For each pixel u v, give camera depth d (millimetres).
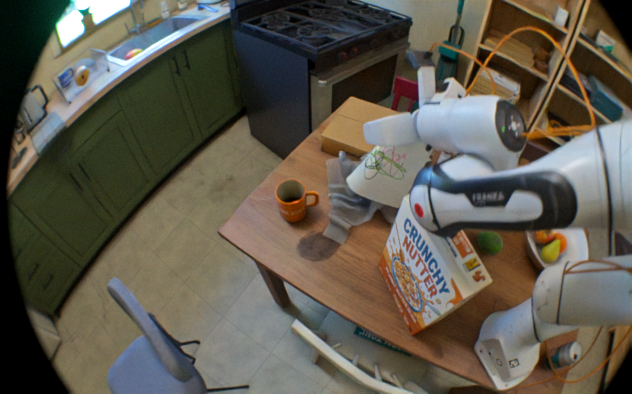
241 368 1200
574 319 312
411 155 653
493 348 576
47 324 991
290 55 1227
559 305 326
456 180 337
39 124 850
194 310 1350
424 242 482
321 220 830
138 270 1441
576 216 207
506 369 532
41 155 794
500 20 1547
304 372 1215
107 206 1364
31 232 863
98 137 1137
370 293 712
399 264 611
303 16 1351
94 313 1231
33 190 827
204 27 1388
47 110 963
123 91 1161
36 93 942
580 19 935
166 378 740
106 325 1206
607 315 256
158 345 522
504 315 587
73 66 1134
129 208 1540
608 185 170
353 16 1481
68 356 1011
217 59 1660
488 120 328
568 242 756
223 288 1438
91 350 1088
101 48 1271
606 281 272
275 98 1544
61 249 1093
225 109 1978
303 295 1446
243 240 783
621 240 1642
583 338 1221
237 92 1987
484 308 684
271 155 1989
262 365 1220
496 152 346
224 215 1699
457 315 676
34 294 908
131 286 1377
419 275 531
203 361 1196
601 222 192
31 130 840
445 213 353
